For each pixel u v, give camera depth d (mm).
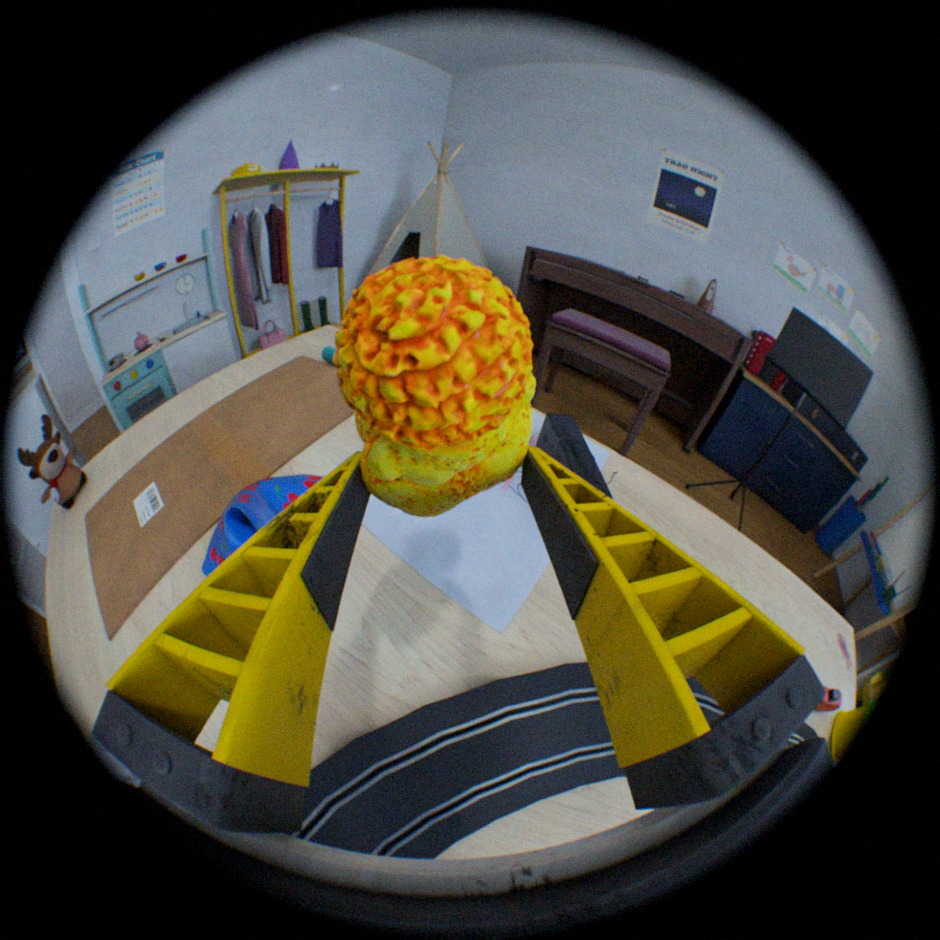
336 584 75
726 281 1083
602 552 63
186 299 902
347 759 139
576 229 1481
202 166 452
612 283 1243
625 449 1316
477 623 245
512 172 1394
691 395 1613
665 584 52
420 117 1091
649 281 1426
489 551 299
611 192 1167
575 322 1120
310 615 58
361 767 136
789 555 991
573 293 1743
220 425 378
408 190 1600
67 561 132
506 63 610
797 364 634
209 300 1032
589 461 323
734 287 1068
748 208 671
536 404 1567
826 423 790
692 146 608
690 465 1402
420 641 227
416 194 1679
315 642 58
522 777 143
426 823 108
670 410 1676
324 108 641
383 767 143
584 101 720
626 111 649
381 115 915
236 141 477
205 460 323
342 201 1143
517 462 111
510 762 153
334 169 876
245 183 662
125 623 142
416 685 200
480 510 335
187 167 385
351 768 134
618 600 52
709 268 1111
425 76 746
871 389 559
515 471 116
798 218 449
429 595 259
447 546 298
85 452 829
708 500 1217
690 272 1212
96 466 261
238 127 407
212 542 226
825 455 848
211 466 317
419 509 106
